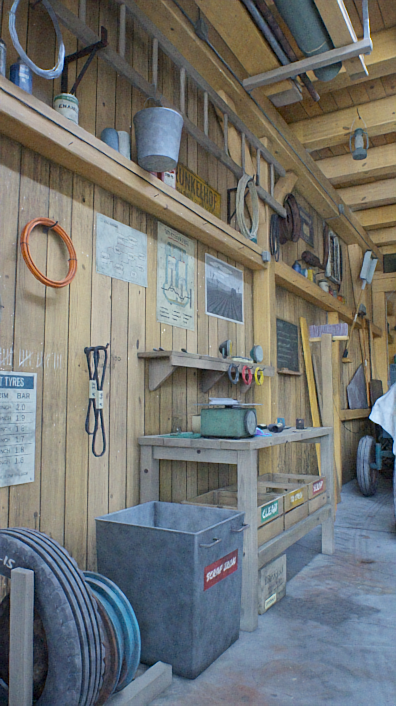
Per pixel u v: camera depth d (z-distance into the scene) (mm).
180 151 3201
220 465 3472
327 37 2899
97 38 2240
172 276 3038
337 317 5979
